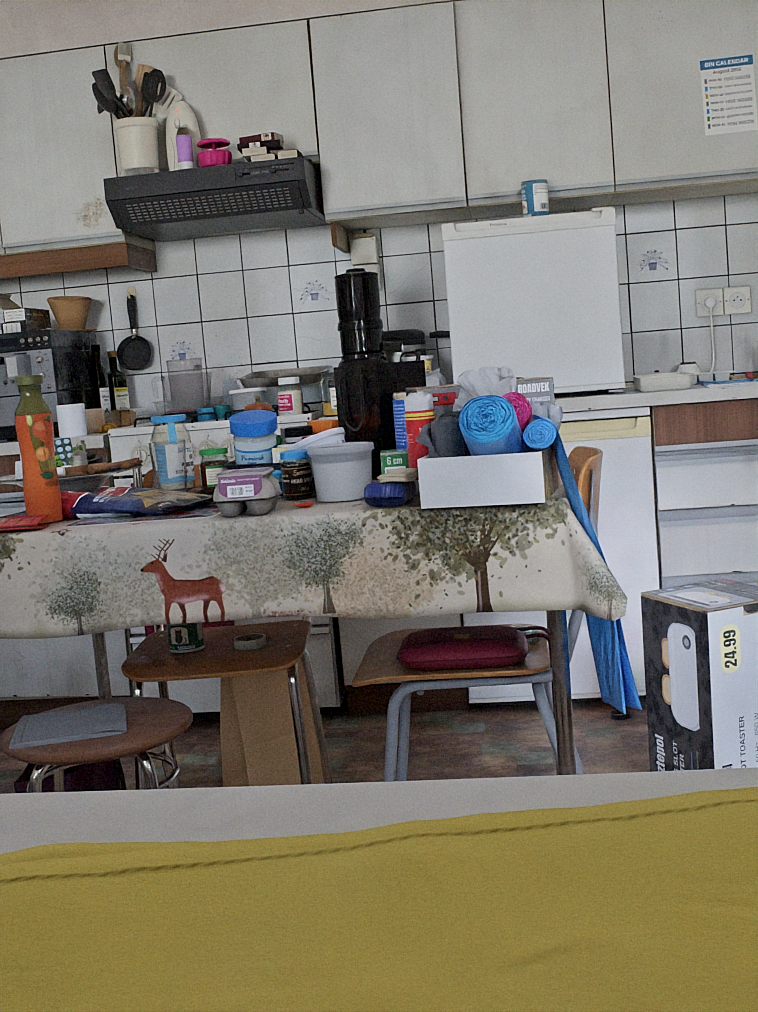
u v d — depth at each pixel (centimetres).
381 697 337.3
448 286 320.9
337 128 338.9
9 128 351.2
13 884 22.5
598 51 327.5
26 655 344.0
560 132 331.6
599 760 284.1
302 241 376.5
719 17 322.3
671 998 17.0
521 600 181.9
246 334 382.6
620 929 19.2
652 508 315.6
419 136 335.2
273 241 377.6
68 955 19.8
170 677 229.3
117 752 178.6
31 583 191.8
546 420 175.1
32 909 21.5
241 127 342.6
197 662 233.8
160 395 388.7
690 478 313.7
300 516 186.1
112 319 387.5
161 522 191.2
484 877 21.4
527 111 332.0
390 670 213.3
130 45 342.4
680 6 323.2
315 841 23.6
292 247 377.1
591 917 19.7
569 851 22.1
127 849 24.6
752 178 328.5
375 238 368.3
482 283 319.6
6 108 350.6
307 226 373.6
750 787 24.5
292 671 234.6
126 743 180.6
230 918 20.7
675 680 247.7
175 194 329.7
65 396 351.9
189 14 340.3
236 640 240.8
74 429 336.8
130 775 301.5
